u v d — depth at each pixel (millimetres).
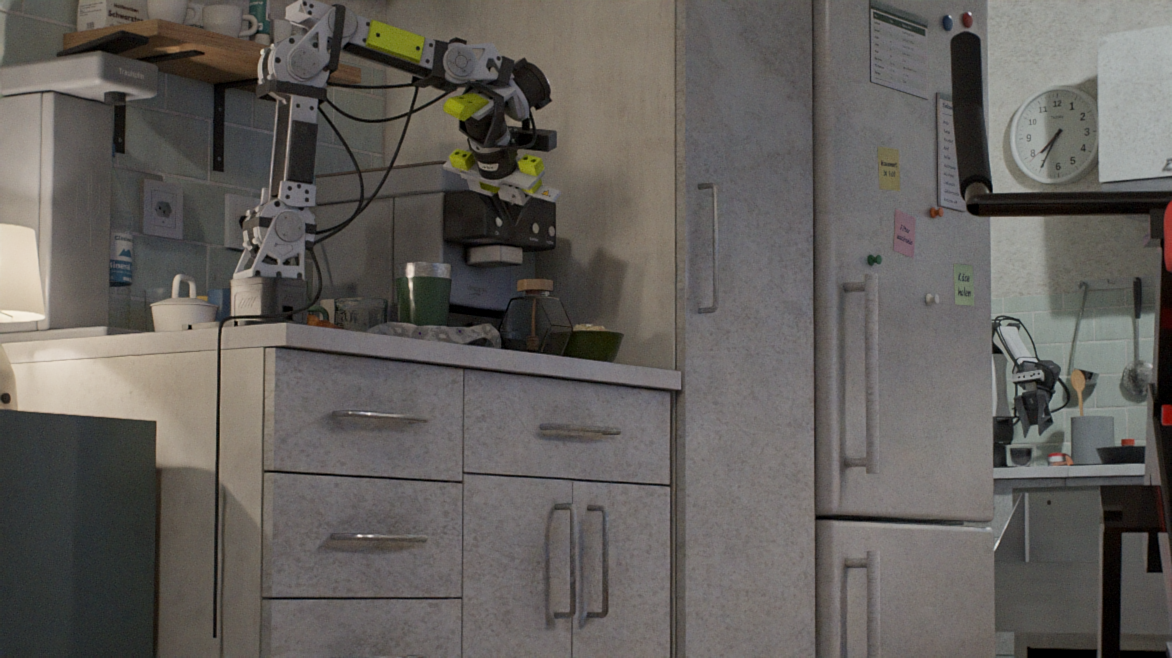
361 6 4635
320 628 3559
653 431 4222
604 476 4107
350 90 4595
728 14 4431
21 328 3829
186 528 3581
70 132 3861
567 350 4154
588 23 4433
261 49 4122
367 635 3636
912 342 4820
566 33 4458
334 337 3583
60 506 3437
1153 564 2856
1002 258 8258
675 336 4287
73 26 4075
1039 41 8244
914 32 4884
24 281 3617
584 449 4069
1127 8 8083
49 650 3409
